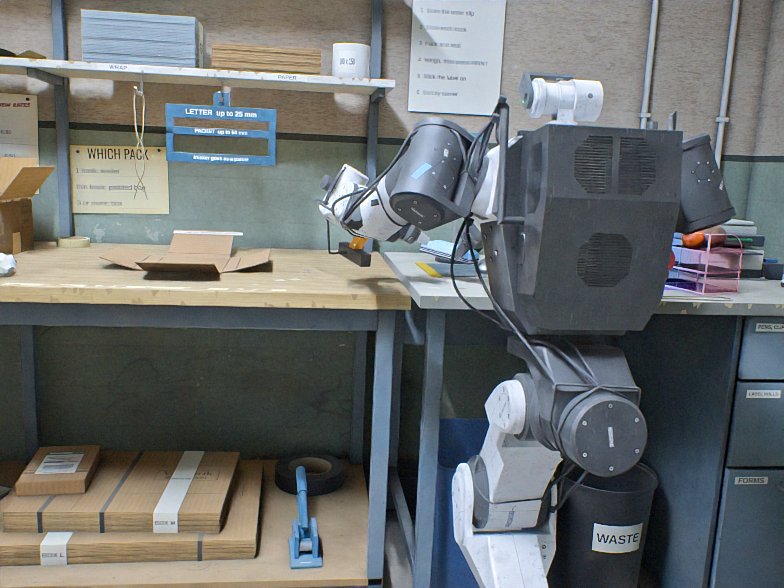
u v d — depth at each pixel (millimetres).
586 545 1972
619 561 1963
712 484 1867
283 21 2256
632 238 1020
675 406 2061
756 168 2493
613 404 993
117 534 1825
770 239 2408
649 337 2226
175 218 2328
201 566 1799
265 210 2356
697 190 1170
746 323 1772
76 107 2233
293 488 2205
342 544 1933
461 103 2356
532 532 1461
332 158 2350
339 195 1404
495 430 1263
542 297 1030
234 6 2232
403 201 1098
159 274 1746
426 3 2287
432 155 1103
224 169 2317
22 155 2238
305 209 2370
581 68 2388
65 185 2219
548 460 1312
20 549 1758
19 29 2175
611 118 2430
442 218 1115
